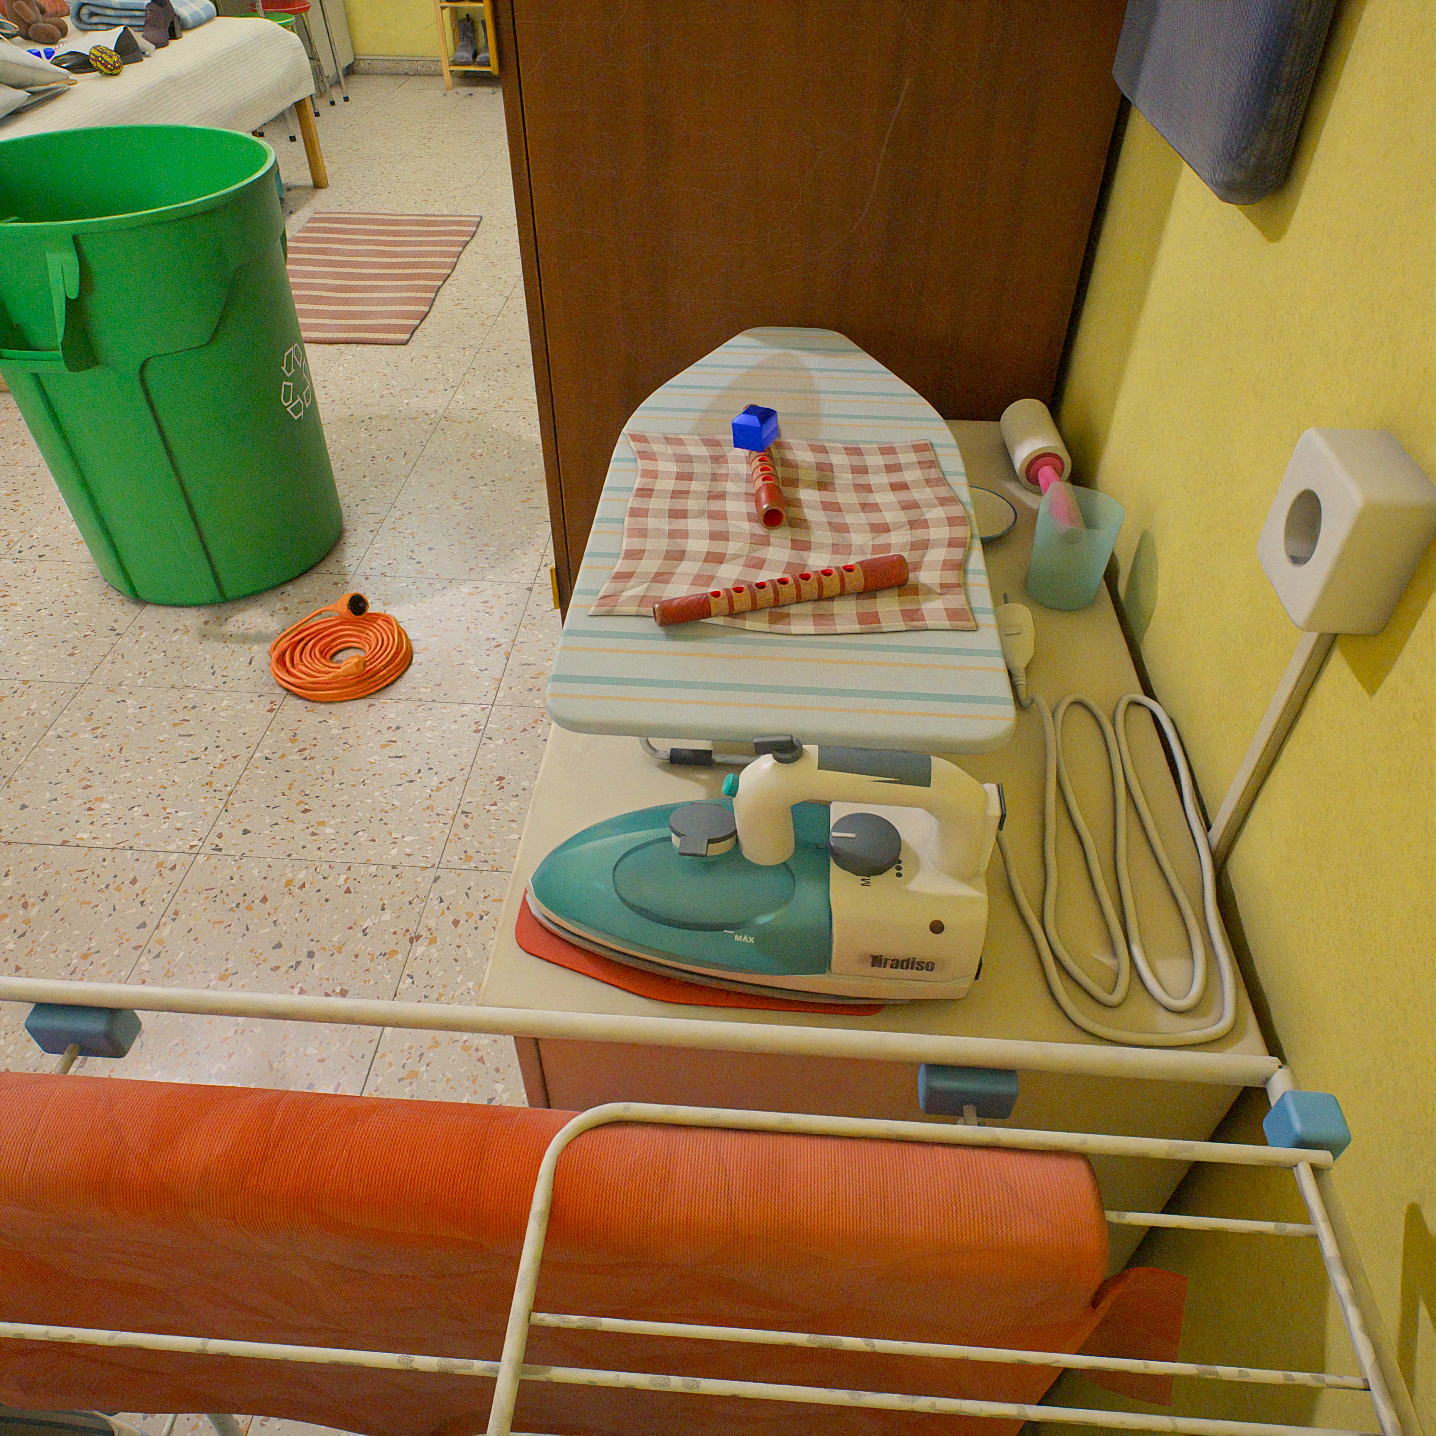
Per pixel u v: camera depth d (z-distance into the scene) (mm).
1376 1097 531
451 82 5634
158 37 3508
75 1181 447
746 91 1004
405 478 2654
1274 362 683
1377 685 549
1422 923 502
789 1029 507
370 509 2545
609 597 751
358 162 4653
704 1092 688
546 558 2398
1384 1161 522
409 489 2615
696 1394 573
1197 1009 631
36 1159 451
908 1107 683
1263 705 674
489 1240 445
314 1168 446
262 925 1648
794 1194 441
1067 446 1164
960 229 1073
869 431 941
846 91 999
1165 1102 657
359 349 3217
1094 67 972
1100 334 1064
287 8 4925
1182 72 748
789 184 1056
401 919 1658
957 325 1138
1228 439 747
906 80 989
